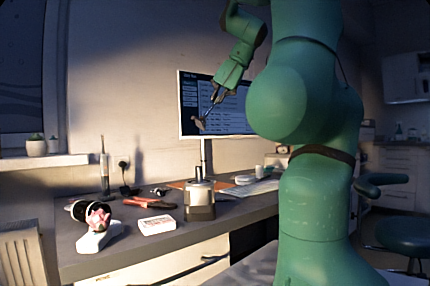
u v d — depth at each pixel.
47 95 1.075
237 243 1.665
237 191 0.923
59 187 0.963
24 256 0.741
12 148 1.002
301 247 0.319
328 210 0.303
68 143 1.089
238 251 1.675
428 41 2.405
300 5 0.293
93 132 1.048
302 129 0.263
